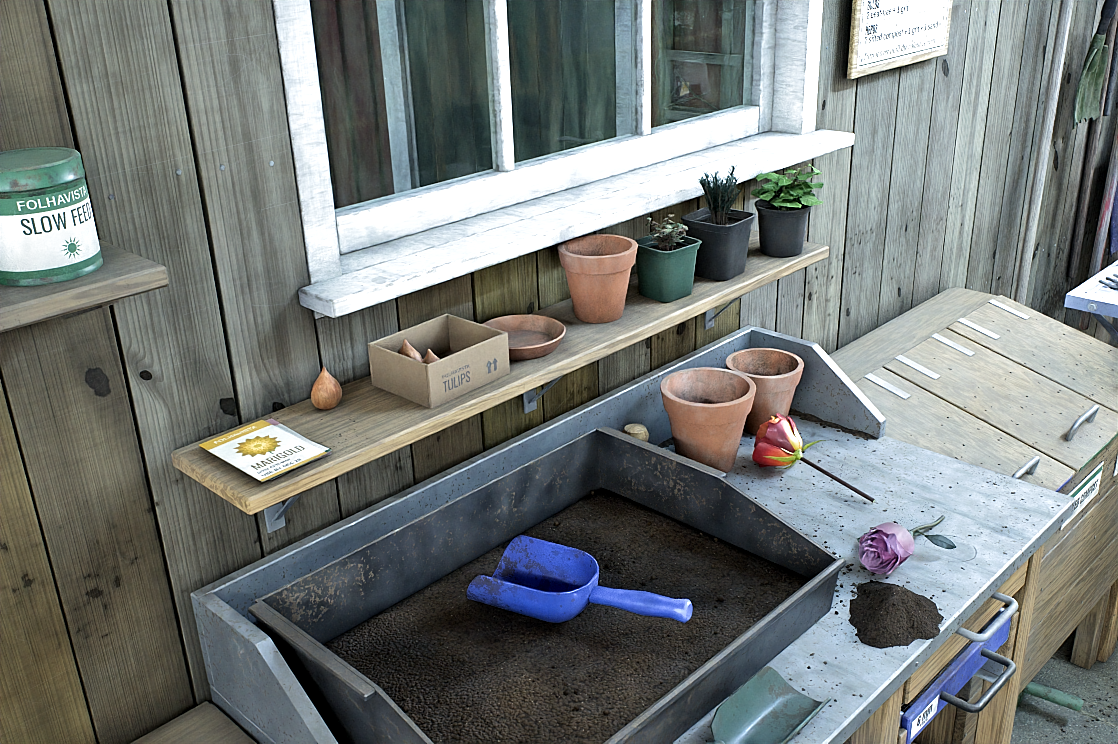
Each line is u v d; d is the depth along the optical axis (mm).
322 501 1381
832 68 1971
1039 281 3009
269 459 1140
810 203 1683
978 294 2483
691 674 1154
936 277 2521
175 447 1211
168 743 1239
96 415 1134
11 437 1075
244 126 1168
